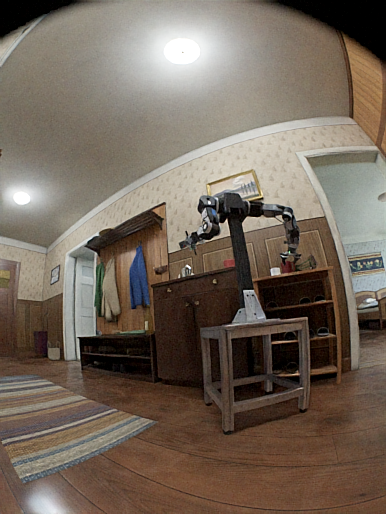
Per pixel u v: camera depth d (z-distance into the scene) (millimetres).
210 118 1509
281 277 1195
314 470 329
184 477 440
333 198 2690
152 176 2373
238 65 748
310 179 1290
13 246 3411
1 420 617
